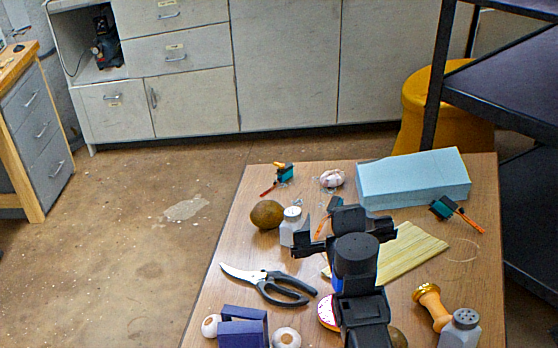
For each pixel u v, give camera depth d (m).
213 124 2.946
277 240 1.382
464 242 1.195
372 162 1.386
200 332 1.265
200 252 2.548
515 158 2.044
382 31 2.323
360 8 2.291
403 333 1.096
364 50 2.403
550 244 1.756
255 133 2.974
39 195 3.033
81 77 3.155
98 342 2.377
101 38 2.995
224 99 2.816
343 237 0.859
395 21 2.278
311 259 1.304
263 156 2.880
